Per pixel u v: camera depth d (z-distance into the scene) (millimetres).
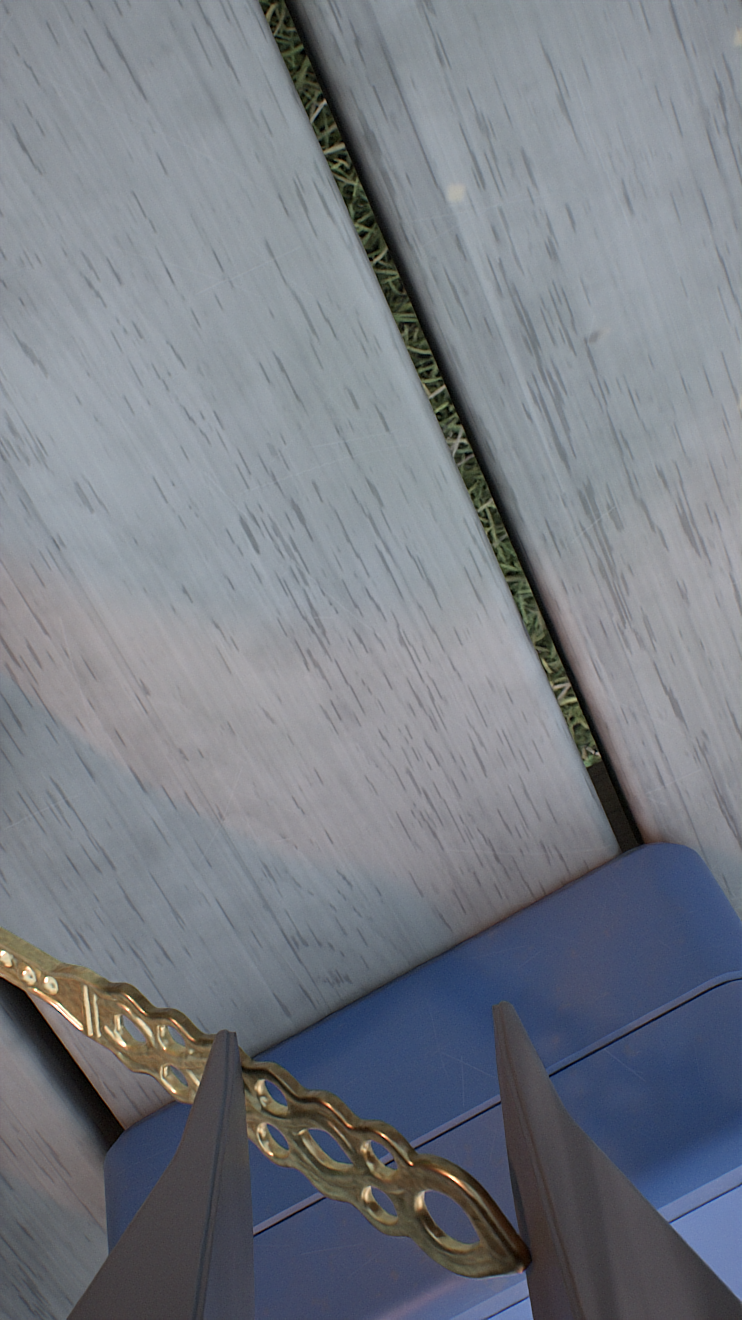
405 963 436
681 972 390
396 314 1144
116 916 412
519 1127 255
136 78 321
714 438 380
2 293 335
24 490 356
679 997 385
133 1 314
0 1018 423
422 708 400
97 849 402
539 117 338
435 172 339
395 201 342
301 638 385
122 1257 236
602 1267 227
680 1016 381
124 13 315
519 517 382
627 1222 234
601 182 347
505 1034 272
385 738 402
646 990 391
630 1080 376
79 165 326
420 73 330
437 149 337
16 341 340
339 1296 371
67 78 318
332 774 404
